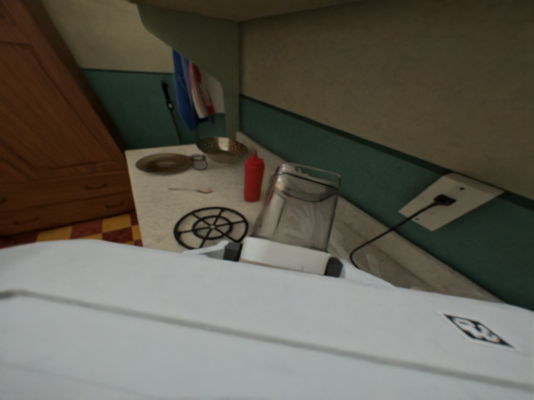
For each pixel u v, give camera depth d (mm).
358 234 491
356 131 415
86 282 52
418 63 287
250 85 692
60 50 812
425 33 269
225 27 589
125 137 1473
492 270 311
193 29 562
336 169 506
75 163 1074
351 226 505
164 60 1212
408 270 413
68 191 1178
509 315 62
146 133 1515
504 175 259
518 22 207
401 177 374
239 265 75
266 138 745
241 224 487
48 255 63
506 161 253
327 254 103
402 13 280
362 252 444
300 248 100
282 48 498
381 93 345
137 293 50
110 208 1414
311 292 61
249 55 627
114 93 1236
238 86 744
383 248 445
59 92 823
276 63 538
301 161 618
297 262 99
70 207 1270
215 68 664
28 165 985
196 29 565
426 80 287
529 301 288
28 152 943
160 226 460
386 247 437
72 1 903
